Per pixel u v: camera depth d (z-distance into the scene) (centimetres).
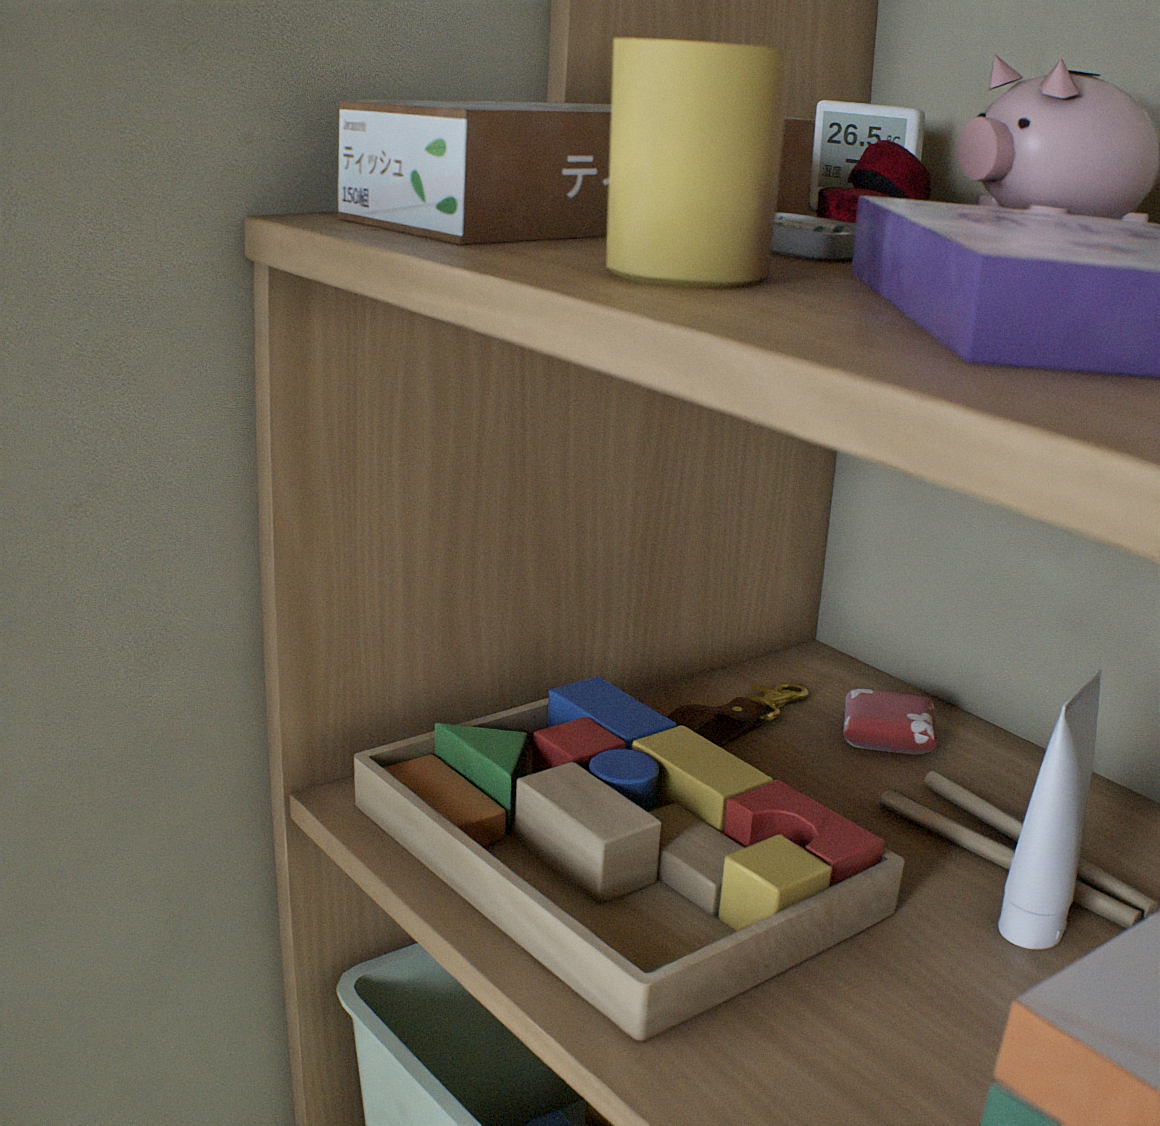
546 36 84.9
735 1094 63.8
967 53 93.7
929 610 106.5
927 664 107.6
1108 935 77.0
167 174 72.9
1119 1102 44.3
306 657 86.2
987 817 88.4
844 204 82.8
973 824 88.9
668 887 79.4
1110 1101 44.6
